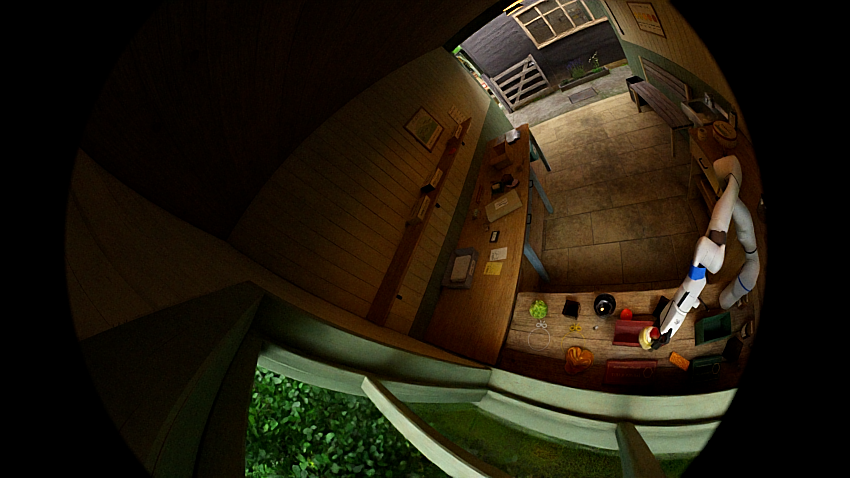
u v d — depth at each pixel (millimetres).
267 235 971
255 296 246
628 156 1428
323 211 1197
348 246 1279
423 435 209
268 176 952
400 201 1572
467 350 1196
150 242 91
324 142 1224
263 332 301
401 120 1675
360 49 689
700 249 146
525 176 1648
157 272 73
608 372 497
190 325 66
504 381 663
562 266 1723
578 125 2317
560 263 1757
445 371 570
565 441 759
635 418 203
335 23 365
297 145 1078
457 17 1252
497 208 1648
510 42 2728
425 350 780
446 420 1634
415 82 1873
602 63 1945
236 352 183
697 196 535
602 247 1435
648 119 1171
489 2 1236
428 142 1838
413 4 545
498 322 1150
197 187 363
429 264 1683
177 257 134
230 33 123
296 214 1089
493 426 1274
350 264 1275
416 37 1134
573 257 1664
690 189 574
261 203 957
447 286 1618
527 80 3311
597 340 639
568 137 2413
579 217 1793
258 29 175
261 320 303
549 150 2654
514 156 1934
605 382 481
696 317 235
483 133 2610
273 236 993
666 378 253
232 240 836
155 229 125
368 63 952
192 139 240
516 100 3943
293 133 876
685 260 640
